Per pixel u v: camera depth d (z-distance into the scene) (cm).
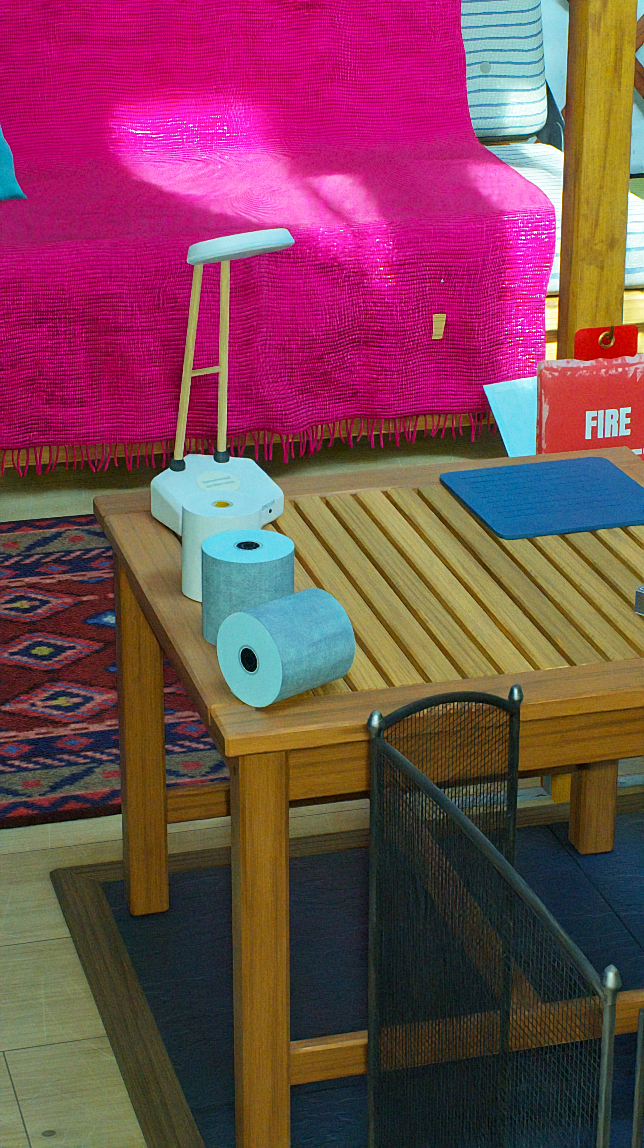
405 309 371.5
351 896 260.2
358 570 226.3
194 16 412.8
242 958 204.3
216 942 251.6
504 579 224.3
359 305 371.3
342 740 197.3
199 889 261.6
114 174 402.2
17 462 365.0
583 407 260.4
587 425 261.2
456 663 208.3
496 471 248.9
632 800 279.7
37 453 370.0
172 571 225.8
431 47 423.4
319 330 367.7
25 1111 226.2
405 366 375.1
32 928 256.1
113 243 361.4
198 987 243.8
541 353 381.5
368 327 372.7
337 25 417.8
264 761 197.8
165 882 255.5
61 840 273.6
